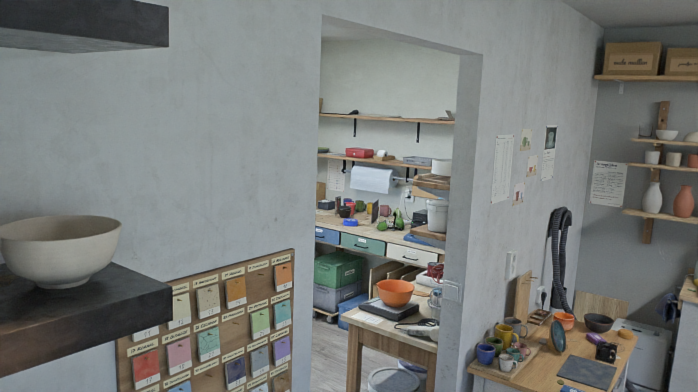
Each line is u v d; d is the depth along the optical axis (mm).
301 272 1325
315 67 1264
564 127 2997
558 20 2665
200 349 1065
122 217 919
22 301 635
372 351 4011
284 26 1165
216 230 1091
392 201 4608
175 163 991
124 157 907
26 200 790
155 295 692
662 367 3154
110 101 874
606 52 3239
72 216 768
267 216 1203
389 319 2624
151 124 940
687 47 3167
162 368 1012
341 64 4785
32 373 830
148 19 632
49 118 800
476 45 1946
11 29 523
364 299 4518
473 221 2140
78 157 844
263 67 1133
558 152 2967
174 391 1031
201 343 1067
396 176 4440
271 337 1248
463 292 2165
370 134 4674
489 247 2319
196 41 991
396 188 4568
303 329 1362
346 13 1329
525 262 2756
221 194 1089
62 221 763
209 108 1036
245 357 1188
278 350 1258
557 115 2860
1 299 638
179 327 1031
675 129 3254
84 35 575
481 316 2356
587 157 3525
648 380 3208
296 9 1188
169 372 1011
